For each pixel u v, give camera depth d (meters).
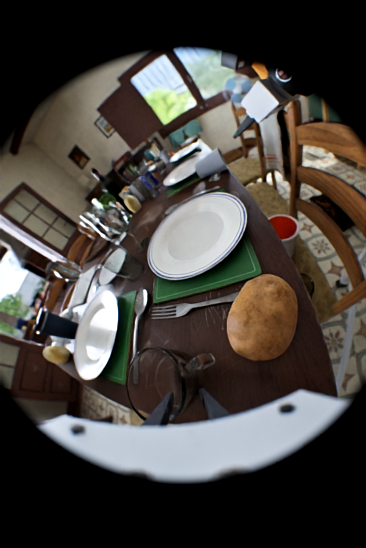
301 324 0.134
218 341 0.182
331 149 0.167
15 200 1.231
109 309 0.343
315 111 1.123
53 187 1.921
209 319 0.207
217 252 0.235
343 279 0.514
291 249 0.416
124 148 2.038
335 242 0.268
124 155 1.904
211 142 2.008
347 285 0.522
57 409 1.005
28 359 0.985
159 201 0.578
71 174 2.267
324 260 0.693
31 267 3.020
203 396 0.098
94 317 0.381
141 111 1.514
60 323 0.376
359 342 0.390
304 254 0.433
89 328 0.369
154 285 0.317
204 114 1.624
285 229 0.455
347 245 0.222
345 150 0.136
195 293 0.240
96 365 0.256
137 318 0.274
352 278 0.220
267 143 0.457
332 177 0.200
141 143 1.929
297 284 0.159
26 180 1.454
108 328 0.316
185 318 0.231
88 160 2.096
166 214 0.469
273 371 0.126
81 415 1.035
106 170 2.339
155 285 0.306
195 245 0.293
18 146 1.148
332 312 0.300
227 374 0.152
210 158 0.382
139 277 0.366
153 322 0.263
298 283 0.159
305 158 1.164
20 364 0.876
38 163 1.645
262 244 0.219
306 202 0.342
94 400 1.076
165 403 0.089
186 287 0.256
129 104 1.397
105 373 0.251
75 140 1.743
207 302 0.215
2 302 4.057
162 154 0.931
